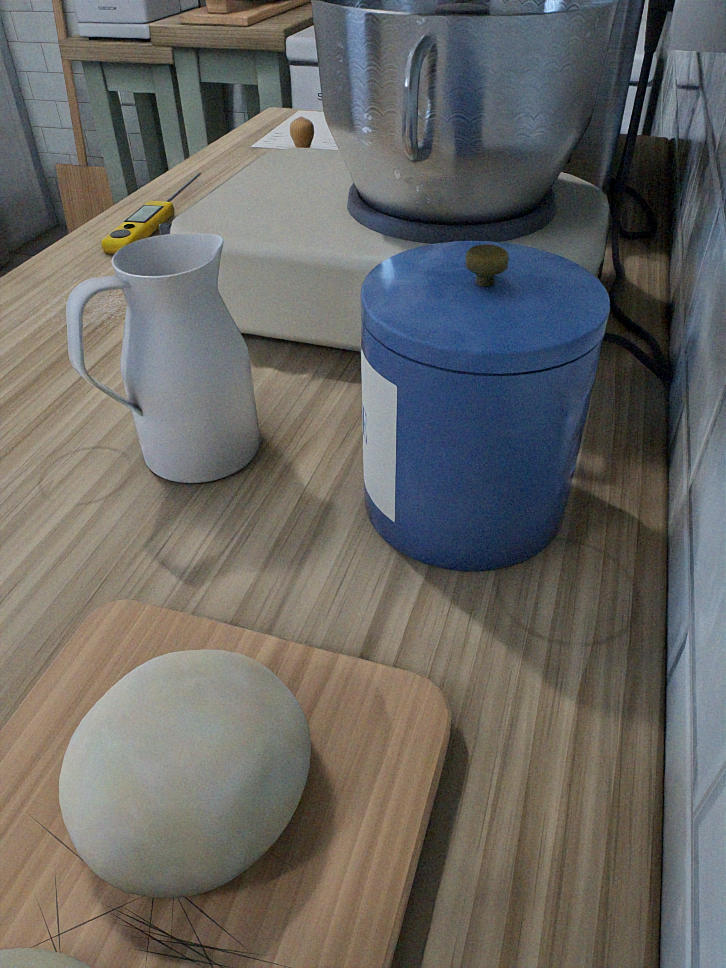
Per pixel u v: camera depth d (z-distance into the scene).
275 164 0.718
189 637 0.376
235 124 2.623
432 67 0.468
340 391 0.578
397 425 0.385
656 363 0.572
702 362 0.457
